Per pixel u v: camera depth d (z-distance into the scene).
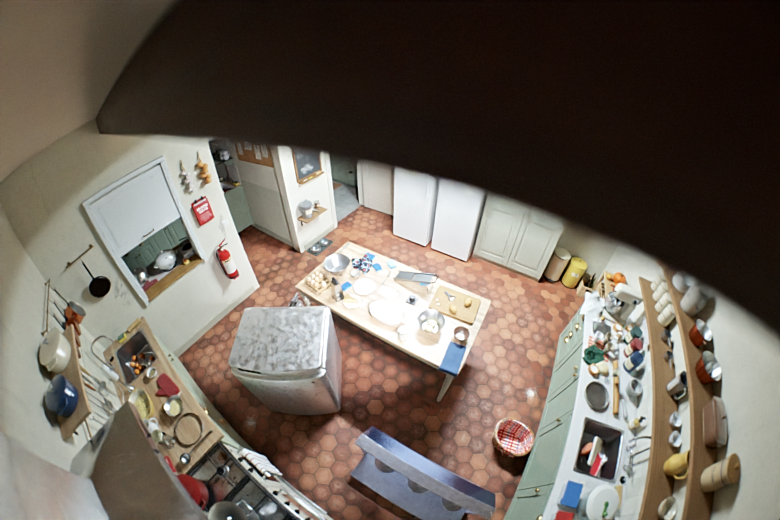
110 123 0.582
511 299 3.407
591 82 0.056
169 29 0.139
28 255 0.882
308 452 2.007
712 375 0.684
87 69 0.157
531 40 0.058
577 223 0.084
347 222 4.789
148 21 0.134
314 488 1.755
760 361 0.357
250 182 3.932
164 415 1.342
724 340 0.696
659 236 0.065
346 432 2.179
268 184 3.664
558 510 0.905
